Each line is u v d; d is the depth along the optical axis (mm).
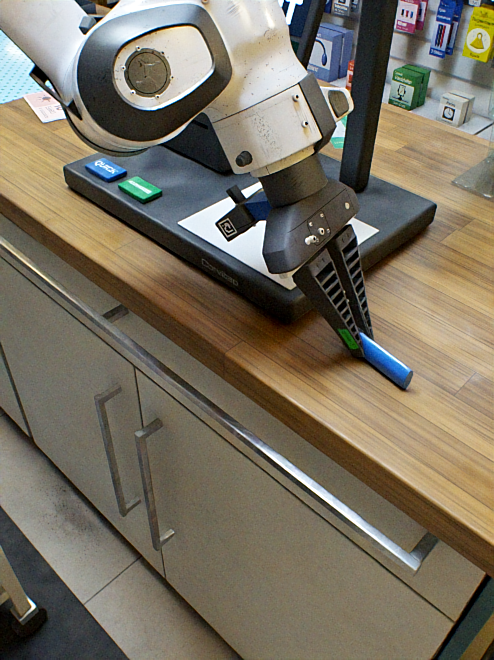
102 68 413
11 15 487
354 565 673
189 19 419
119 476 1024
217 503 864
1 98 1037
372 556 643
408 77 2226
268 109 463
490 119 2262
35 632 1260
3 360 1345
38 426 1402
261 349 596
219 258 651
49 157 880
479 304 656
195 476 873
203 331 613
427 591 595
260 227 692
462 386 566
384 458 504
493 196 830
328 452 545
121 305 765
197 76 429
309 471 644
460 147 940
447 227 768
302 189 504
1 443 1623
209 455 804
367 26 637
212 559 996
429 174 871
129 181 751
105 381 946
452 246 737
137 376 846
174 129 449
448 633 619
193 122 769
